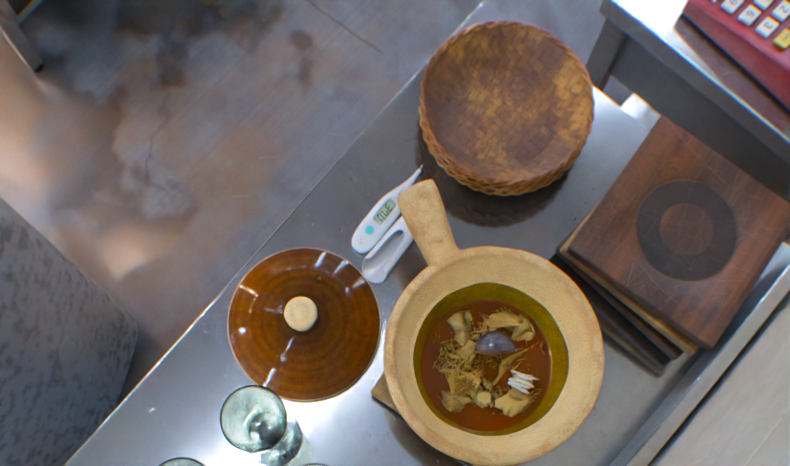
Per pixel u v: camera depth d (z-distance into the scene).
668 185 0.783
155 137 1.793
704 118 0.998
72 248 1.766
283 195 1.778
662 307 0.767
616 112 0.870
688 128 1.036
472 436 0.753
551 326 0.775
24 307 1.204
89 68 1.812
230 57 1.814
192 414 0.835
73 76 1.810
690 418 0.787
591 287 0.849
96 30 1.822
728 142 1.002
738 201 0.778
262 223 1.771
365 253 0.854
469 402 0.778
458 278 0.765
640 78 1.024
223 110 1.800
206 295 1.754
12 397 1.256
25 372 1.269
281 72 1.809
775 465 0.493
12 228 1.115
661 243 0.777
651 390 0.837
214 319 0.846
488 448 0.742
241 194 1.778
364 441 0.832
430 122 0.816
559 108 0.841
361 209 0.859
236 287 0.850
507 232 0.856
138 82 1.807
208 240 1.767
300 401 0.832
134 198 1.778
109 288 1.756
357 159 0.865
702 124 1.010
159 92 1.805
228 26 1.822
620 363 0.840
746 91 0.895
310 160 1.787
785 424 0.532
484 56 0.843
